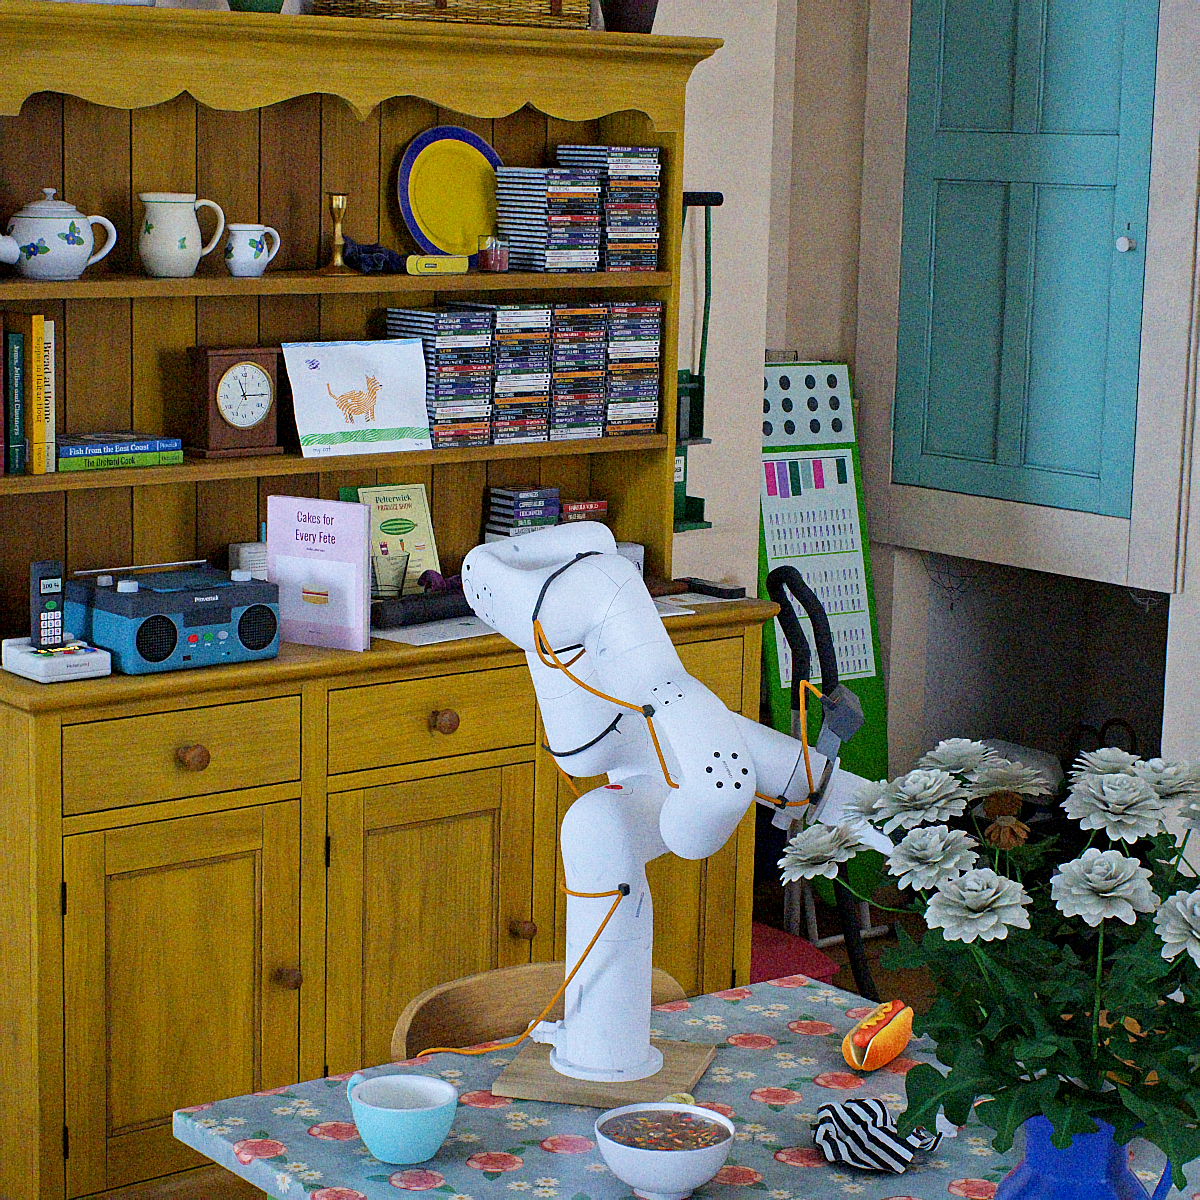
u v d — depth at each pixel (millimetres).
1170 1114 2434
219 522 4859
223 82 4482
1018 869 2654
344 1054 4643
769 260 6611
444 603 4818
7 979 4314
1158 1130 2406
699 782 2722
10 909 4286
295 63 4562
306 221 4886
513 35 4787
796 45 6564
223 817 4418
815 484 6259
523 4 4840
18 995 4291
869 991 5633
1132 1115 2422
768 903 6519
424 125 5021
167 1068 4427
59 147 4556
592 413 5106
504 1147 2870
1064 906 2293
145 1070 4400
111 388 4682
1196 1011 2379
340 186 4922
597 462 5374
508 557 2943
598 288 5326
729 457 5698
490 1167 2814
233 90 4496
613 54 4963
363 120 4672
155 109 4660
